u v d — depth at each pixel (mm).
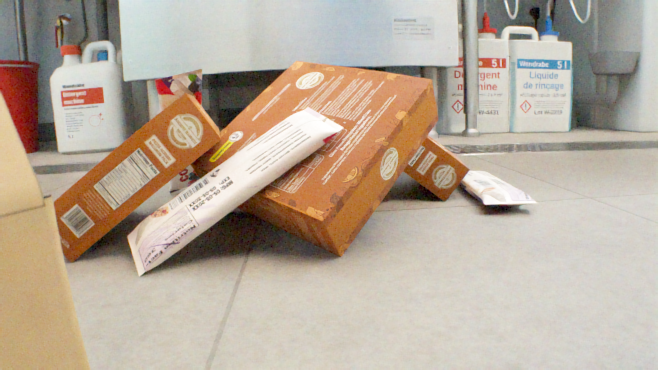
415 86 275
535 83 996
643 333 141
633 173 455
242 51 826
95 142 943
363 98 283
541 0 1555
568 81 997
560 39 1340
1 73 944
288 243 274
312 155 259
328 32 825
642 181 409
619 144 753
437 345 150
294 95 313
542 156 614
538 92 1001
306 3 811
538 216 305
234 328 168
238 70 833
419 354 145
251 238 286
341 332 164
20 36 1405
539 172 484
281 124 270
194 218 233
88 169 669
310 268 231
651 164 512
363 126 263
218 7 805
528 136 936
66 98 913
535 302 175
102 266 237
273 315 179
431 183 362
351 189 234
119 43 1524
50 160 845
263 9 810
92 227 242
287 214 246
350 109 279
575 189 387
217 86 1398
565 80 997
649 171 463
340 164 246
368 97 282
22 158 98
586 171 479
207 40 817
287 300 193
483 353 142
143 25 804
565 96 1005
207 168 285
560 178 443
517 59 981
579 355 134
